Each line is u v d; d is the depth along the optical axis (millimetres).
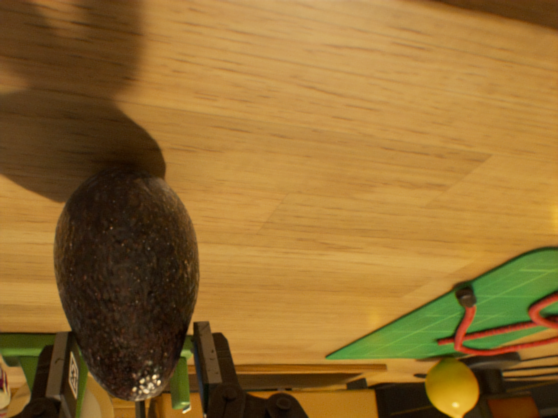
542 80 166
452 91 168
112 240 161
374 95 168
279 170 207
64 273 171
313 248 284
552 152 207
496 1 144
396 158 204
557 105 179
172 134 180
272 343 497
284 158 199
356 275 330
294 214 244
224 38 142
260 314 400
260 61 150
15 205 220
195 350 182
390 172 213
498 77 163
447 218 259
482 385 635
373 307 401
